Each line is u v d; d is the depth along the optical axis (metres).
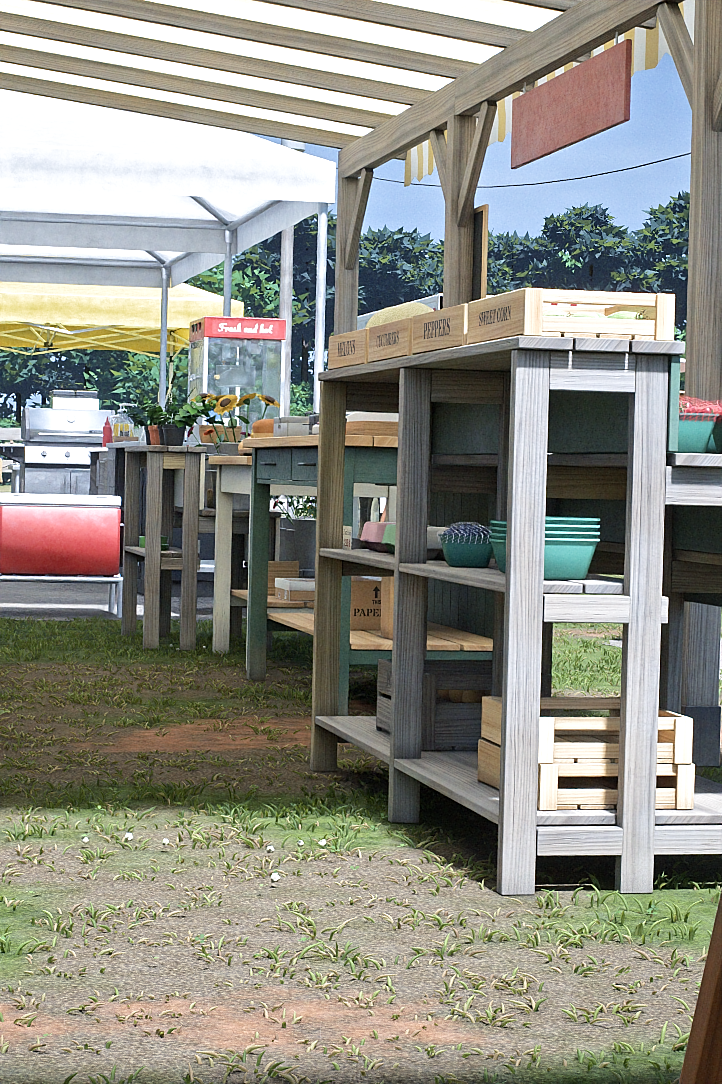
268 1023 3.292
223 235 15.132
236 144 12.273
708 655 6.394
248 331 12.381
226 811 5.229
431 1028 3.287
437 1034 3.253
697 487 4.398
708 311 6.363
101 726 6.959
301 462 7.812
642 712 4.390
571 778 4.867
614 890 4.432
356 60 8.969
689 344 6.417
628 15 7.016
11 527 11.963
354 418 7.808
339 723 5.916
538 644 4.346
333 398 6.069
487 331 4.578
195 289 21.705
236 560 10.851
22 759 6.172
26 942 3.708
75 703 7.663
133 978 3.559
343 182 10.979
